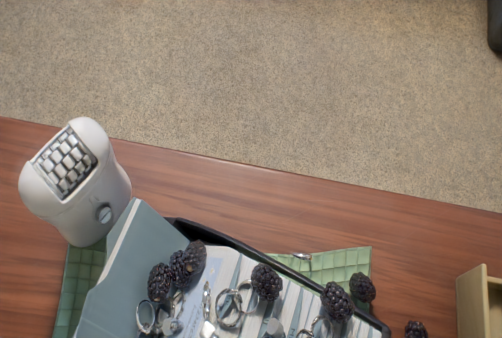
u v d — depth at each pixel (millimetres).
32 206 369
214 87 1398
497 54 1434
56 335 456
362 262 477
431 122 1377
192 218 487
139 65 1413
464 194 1322
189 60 1420
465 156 1351
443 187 1327
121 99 1383
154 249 435
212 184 497
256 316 390
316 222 488
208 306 392
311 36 1446
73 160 378
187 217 488
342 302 373
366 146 1355
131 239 416
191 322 407
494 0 1418
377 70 1418
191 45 1433
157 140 1352
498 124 1377
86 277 470
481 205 1315
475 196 1321
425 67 1422
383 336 393
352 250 480
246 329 387
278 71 1414
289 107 1384
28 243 479
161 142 1351
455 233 487
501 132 1371
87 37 1433
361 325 386
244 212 490
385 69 1420
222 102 1386
